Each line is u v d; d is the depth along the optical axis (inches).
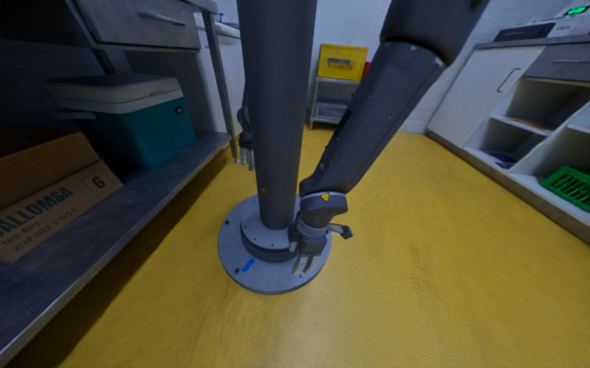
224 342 19.04
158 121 28.26
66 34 13.81
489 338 21.36
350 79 61.86
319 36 65.62
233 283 23.91
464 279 27.21
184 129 34.67
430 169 56.30
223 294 22.74
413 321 22.12
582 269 30.54
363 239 31.73
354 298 23.69
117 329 19.15
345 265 27.40
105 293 21.73
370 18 61.18
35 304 13.48
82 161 19.91
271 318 21.12
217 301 22.06
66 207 18.94
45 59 29.49
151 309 20.83
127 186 25.08
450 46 5.79
